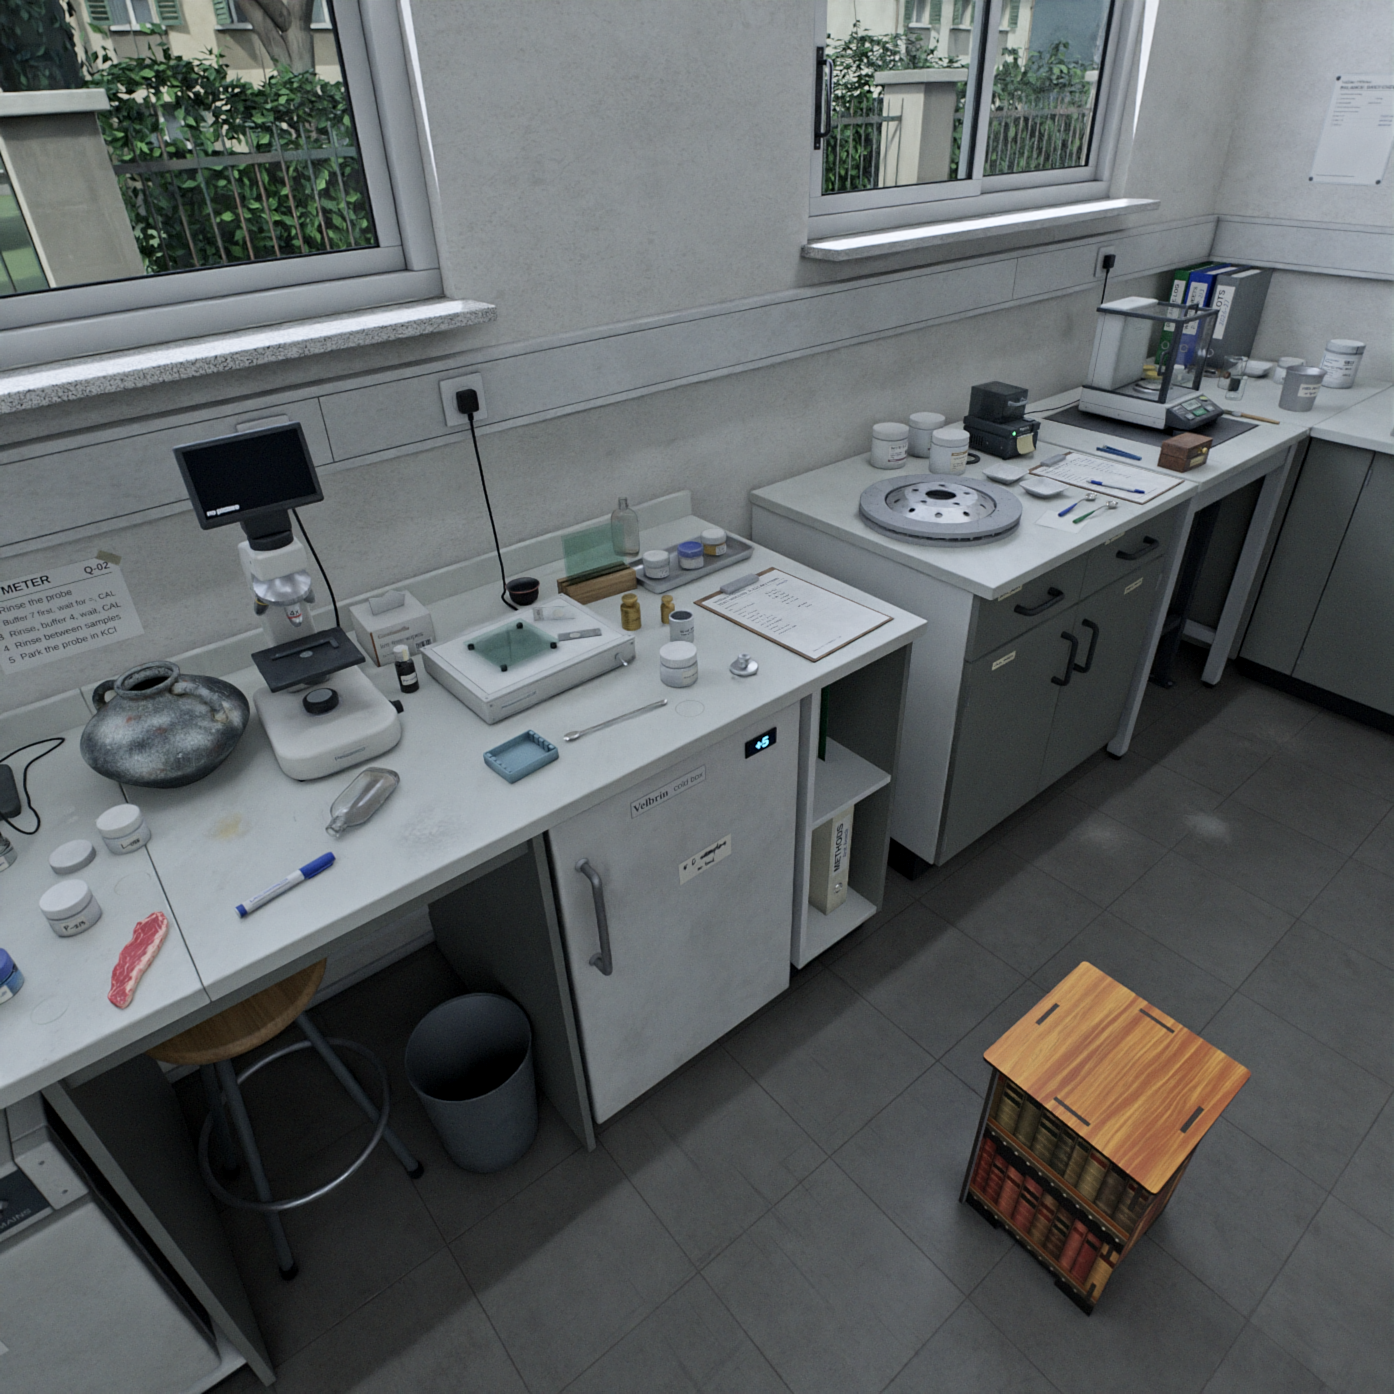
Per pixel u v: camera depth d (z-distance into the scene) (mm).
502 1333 1510
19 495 1305
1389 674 2684
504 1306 1546
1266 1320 1477
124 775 1253
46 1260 1084
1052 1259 1518
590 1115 1721
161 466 1408
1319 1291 1509
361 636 1646
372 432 1597
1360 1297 1497
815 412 2340
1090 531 2007
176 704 1292
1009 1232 1591
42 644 1442
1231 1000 2012
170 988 1032
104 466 1359
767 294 2059
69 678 1490
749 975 1881
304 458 1238
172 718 1279
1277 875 2325
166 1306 1239
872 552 2034
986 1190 1600
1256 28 2880
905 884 2352
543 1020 1662
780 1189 1701
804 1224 1645
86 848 1218
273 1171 1760
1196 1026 1960
